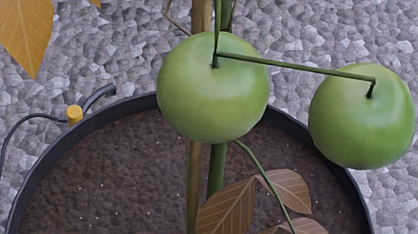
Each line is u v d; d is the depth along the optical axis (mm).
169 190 836
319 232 611
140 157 852
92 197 830
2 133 1148
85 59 1209
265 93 448
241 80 437
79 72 1199
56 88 1185
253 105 442
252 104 441
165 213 824
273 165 854
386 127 454
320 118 466
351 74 448
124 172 844
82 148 857
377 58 1230
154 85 1193
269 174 611
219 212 613
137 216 822
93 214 821
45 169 838
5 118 1159
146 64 1209
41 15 429
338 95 460
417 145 1164
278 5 1268
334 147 465
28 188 820
